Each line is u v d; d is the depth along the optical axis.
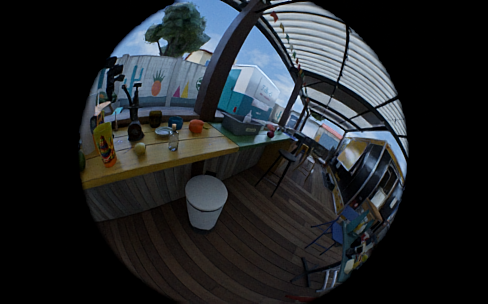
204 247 0.620
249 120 0.862
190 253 0.502
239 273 0.447
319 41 0.493
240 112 3.805
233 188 1.484
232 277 0.391
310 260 0.558
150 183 0.584
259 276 0.428
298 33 0.559
